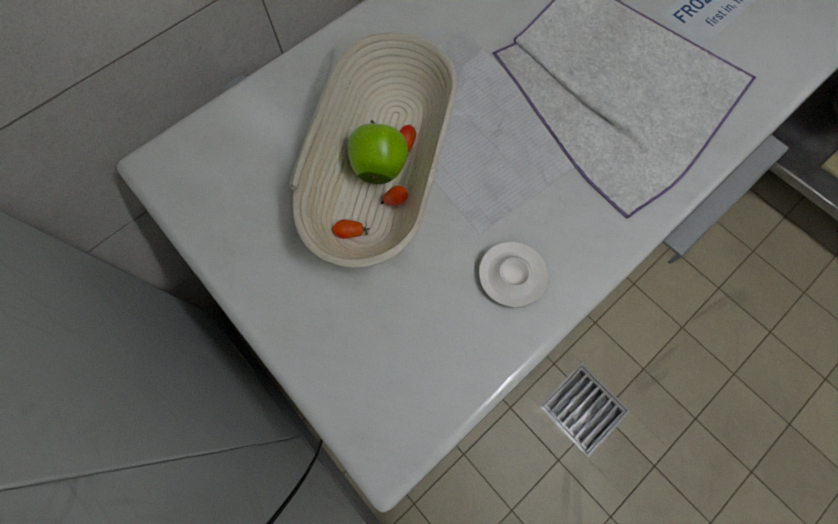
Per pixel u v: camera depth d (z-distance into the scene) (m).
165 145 0.646
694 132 0.644
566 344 1.406
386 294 0.569
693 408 1.339
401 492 0.496
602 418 1.355
